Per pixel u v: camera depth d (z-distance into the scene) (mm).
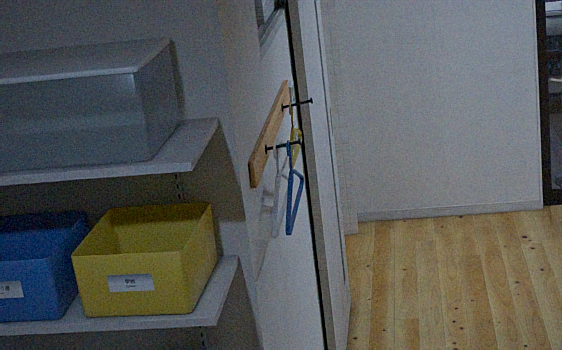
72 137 2278
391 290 4842
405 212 5687
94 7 2258
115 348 2554
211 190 2378
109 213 2382
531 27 5266
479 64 5363
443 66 5388
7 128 2381
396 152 5579
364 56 5416
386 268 5089
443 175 5595
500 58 5340
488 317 4466
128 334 2536
